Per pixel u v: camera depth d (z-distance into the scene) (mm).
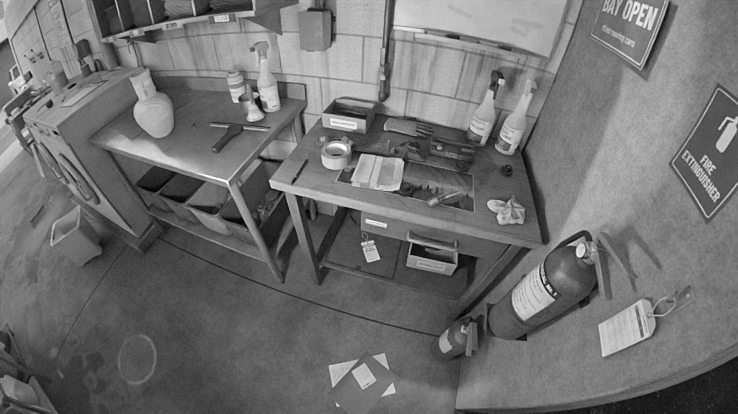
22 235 1279
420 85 1025
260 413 943
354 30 929
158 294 1288
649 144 364
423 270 1333
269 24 892
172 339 1118
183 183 1436
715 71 183
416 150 926
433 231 812
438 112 1087
